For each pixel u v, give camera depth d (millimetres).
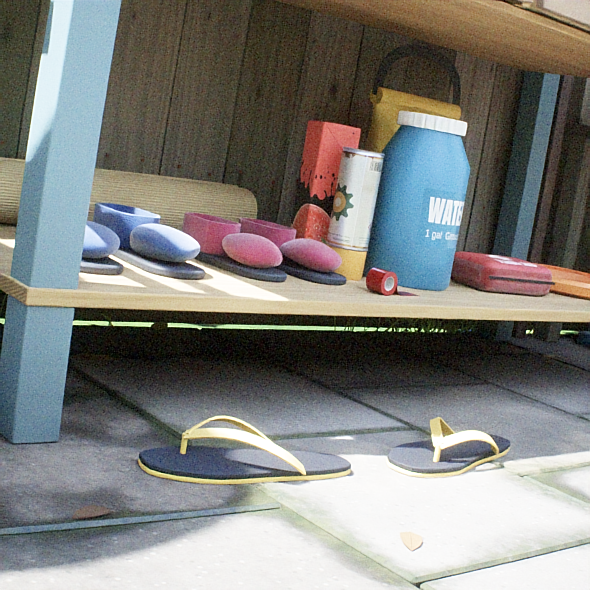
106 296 1179
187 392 1508
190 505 1070
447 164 1641
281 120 2008
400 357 2034
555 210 2600
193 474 1136
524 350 2357
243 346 1885
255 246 1474
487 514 1200
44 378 1155
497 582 1001
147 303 1216
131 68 1783
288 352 1902
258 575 930
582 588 1014
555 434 1630
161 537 975
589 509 1275
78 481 1076
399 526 1115
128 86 1788
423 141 1647
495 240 2422
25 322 1128
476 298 1683
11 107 1660
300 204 1698
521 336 2516
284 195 2052
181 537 984
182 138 1880
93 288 1183
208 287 1331
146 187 1680
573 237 2503
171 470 1133
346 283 1591
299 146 2049
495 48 2029
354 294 1493
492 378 1985
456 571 1020
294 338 2039
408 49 1932
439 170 1638
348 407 1586
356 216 1615
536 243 2477
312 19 2002
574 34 1636
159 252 1364
